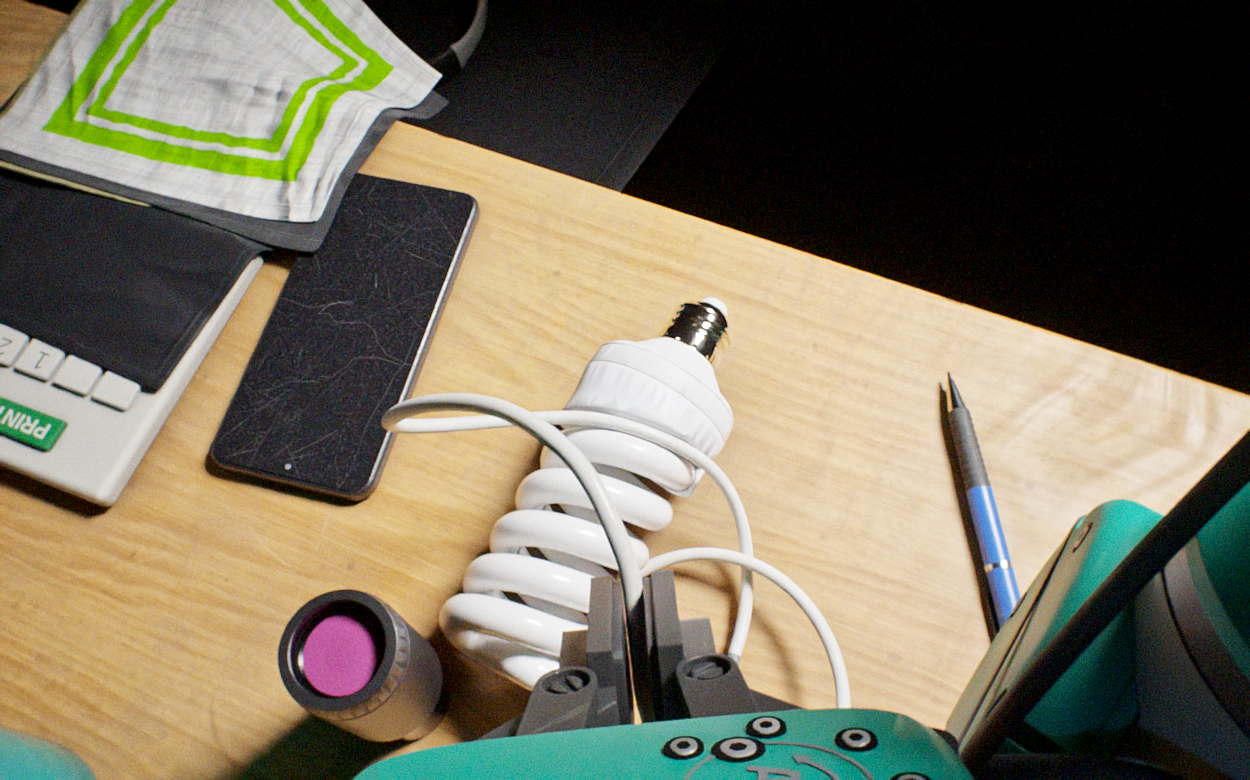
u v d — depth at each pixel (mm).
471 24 914
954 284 1306
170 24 555
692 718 189
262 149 515
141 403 448
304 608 329
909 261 1324
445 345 467
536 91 874
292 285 475
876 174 1384
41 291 471
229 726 402
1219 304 1271
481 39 905
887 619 403
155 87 536
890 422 438
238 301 478
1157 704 194
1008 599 394
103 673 414
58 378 453
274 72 540
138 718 406
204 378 468
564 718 193
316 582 424
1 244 483
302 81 535
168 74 539
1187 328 1260
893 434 436
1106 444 428
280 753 397
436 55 855
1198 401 433
